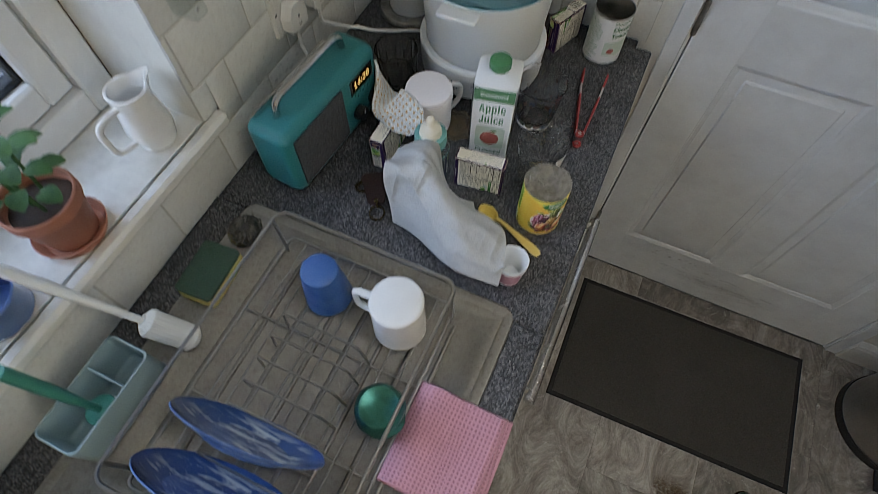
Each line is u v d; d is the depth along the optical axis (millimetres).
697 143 1304
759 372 1717
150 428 763
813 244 1409
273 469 739
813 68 1031
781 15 977
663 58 1141
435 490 713
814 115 1111
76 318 747
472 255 809
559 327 1061
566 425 1641
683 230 1584
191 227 906
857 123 1085
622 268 1895
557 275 876
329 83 867
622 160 1441
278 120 827
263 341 825
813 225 1361
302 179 906
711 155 1311
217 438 608
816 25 966
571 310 1820
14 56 707
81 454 681
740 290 1702
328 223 920
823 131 1132
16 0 673
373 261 884
